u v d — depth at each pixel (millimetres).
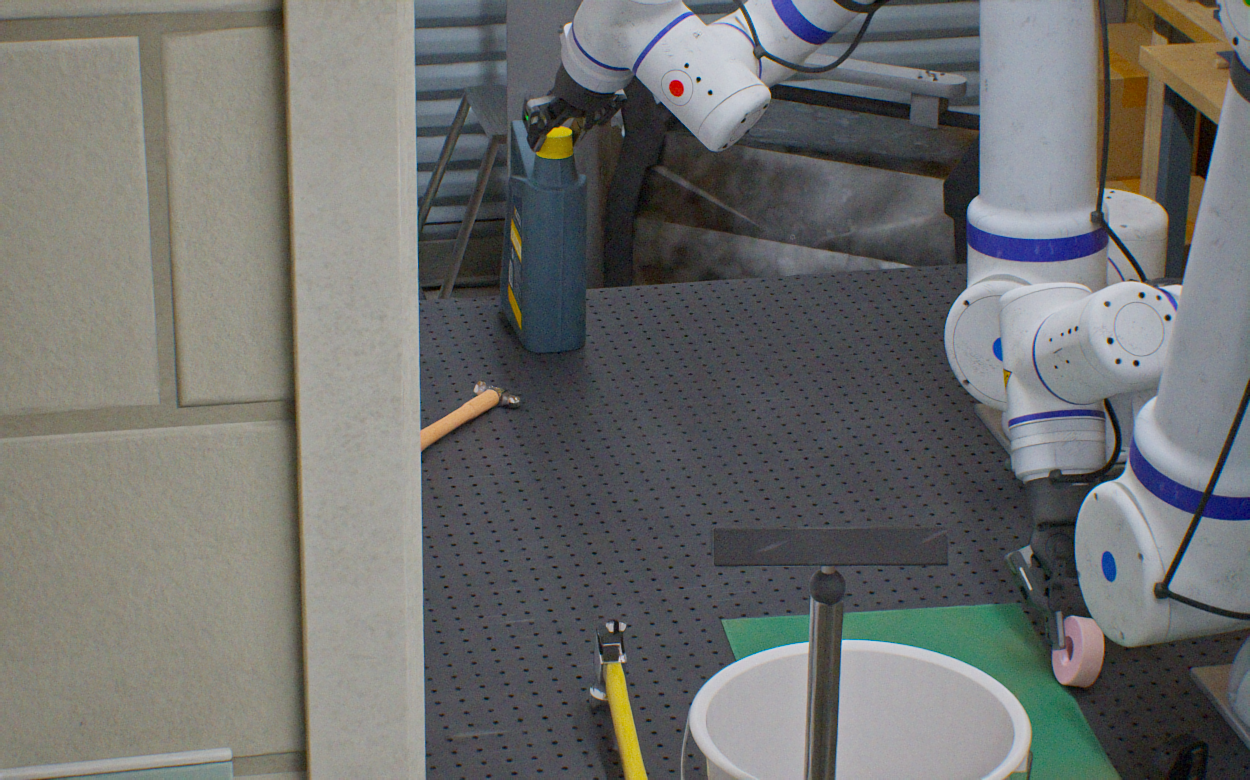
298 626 1762
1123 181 5907
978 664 3141
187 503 1718
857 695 2626
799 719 2625
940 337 3982
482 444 3645
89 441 1691
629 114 4734
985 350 3405
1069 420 3095
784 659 2602
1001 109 3327
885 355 3922
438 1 6068
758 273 4698
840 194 4611
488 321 4013
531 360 3891
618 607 3255
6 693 1737
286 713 1781
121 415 1692
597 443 3652
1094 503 2903
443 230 6250
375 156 1650
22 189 1629
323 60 1623
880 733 2634
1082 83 3311
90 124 1624
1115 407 3580
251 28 1625
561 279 3868
